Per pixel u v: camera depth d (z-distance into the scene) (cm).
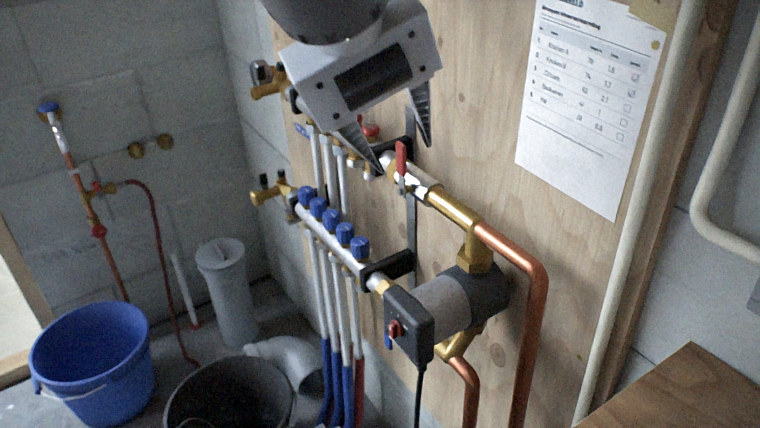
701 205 51.4
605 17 53.5
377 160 59.9
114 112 148.6
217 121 165.7
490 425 101.5
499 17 64.9
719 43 46.5
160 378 170.5
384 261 99.8
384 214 107.1
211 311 192.1
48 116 132.2
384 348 131.5
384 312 76.9
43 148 143.3
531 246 74.5
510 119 69.3
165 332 185.3
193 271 185.6
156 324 187.0
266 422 154.5
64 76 138.3
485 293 76.2
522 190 72.1
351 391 134.3
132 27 141.5
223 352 176.0
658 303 62.7
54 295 163.3
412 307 72.6
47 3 129.4
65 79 138.7
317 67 46.9
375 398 155.7
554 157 65.4
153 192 165.2
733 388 55.3
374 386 152.9
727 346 57.3
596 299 67.9
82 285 166.6
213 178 173.8
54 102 132.3
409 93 54.7
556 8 57.8
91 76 141.6
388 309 75.4
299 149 131.9
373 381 152.1
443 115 80.5
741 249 49.4
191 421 81.9
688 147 52.2
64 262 160.4
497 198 76.9
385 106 92.9
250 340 176.4
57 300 164.6
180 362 175.1
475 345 95.9
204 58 155.0
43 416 161.3
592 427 52.5
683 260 58.1
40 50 133.0
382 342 131.2
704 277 56.8
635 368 69.2
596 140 59.5
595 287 67.3
